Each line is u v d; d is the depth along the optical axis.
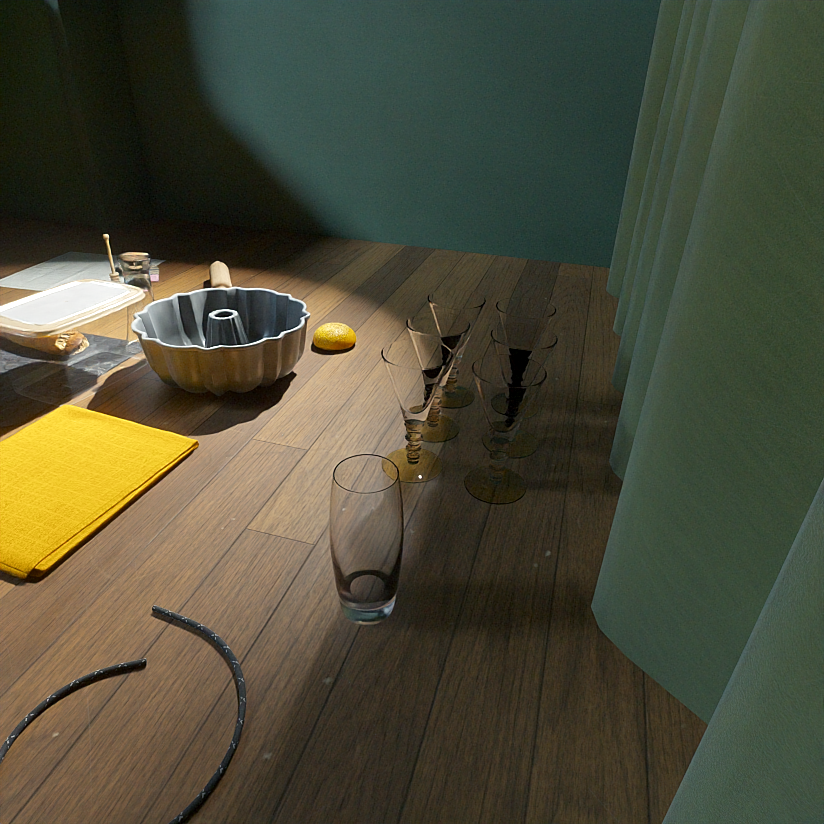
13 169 1.705
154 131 1.711
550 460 0.794
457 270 1.481
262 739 0.462
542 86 1.388
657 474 0.429
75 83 1.494
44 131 1.619
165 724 0.470
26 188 1.723
